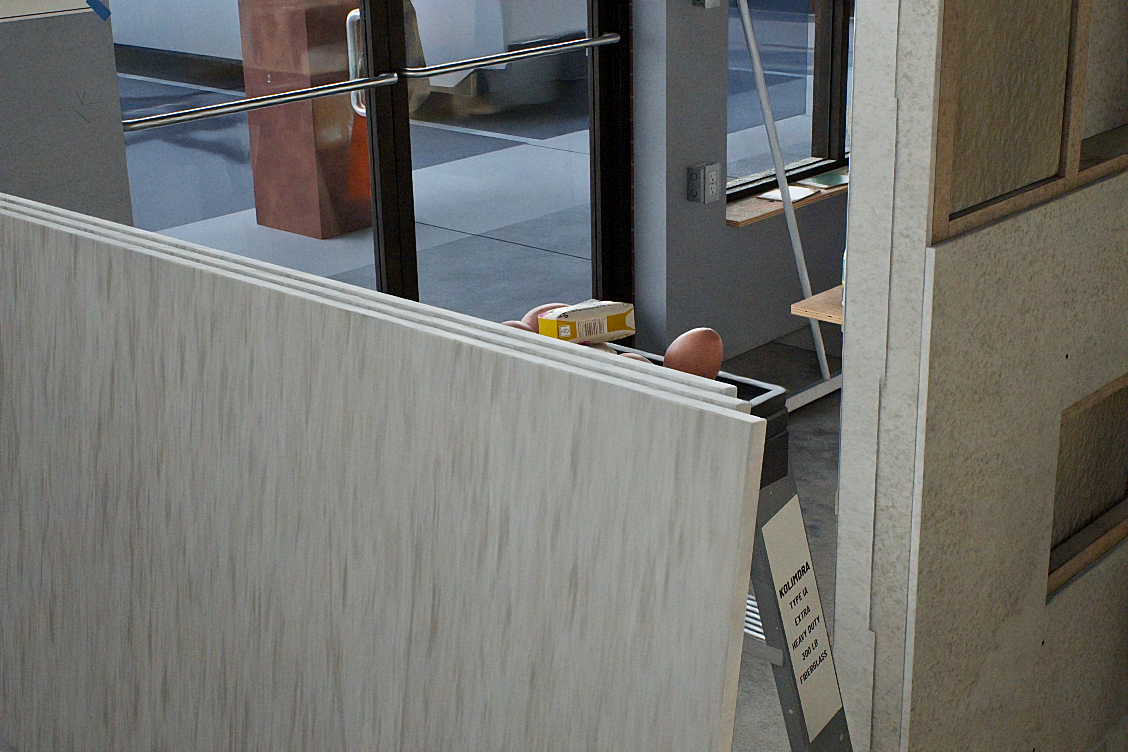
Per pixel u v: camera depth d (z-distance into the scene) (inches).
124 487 45.32
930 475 79.85
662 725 33.13
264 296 40.16
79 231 45.91
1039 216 82.75
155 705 45.55
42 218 47.47
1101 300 90.53
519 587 35.41
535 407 34.47
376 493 38.21
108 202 138.20
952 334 78.51
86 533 46.92
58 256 46.20
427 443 36.84
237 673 42.76
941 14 72.60
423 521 37.23
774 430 67.54
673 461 32.14
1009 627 90.52
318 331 38.94
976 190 78.88
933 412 78.73
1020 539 89.17
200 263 42.50
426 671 37.76
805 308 130.05
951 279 77.30
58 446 47.39
